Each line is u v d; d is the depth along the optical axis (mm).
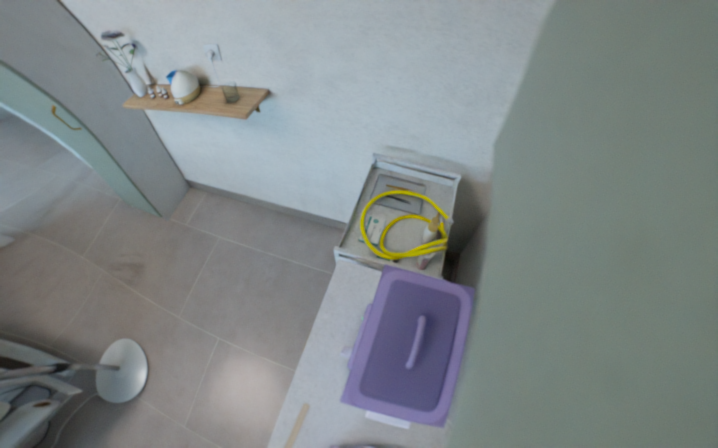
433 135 1103
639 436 61
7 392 1294
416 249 914
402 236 1077
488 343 203
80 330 1527
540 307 143
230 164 1718
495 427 137
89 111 1119
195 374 1465
